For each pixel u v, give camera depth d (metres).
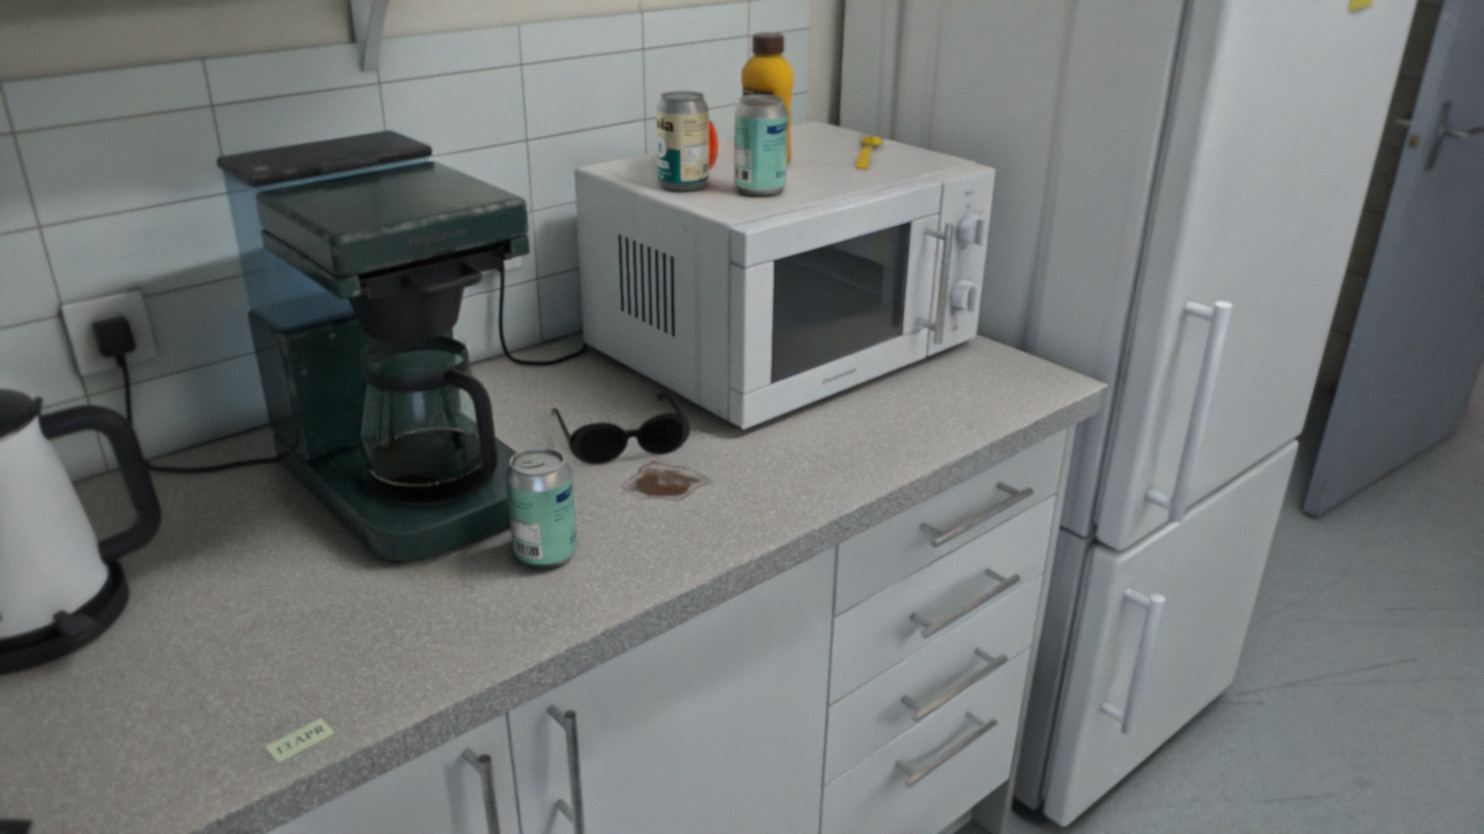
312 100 1.324
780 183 1.402
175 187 1.259
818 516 1.254
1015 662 1.783
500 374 1.573
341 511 1.196
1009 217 1.672
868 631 1.459
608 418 1.458
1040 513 1.656
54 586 1.012
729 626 1.262
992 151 1.660
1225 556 2.009
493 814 1.056
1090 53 1.492
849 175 1.501
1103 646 1.788
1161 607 1.724
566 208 1.615
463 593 1.120
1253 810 2.068
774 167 1.385
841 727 1.502
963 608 1.523
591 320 1.603
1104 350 1.615
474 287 1.562
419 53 1.389
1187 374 1.625
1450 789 2.115
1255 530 2.065
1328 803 2.084
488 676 1.010
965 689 1.701
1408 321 2.836
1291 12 1.443
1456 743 2.225
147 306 1.285
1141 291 1.545
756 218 1.332
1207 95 1.390
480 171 1.504
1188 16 1.389
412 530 1.138
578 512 1.256
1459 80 2.491
